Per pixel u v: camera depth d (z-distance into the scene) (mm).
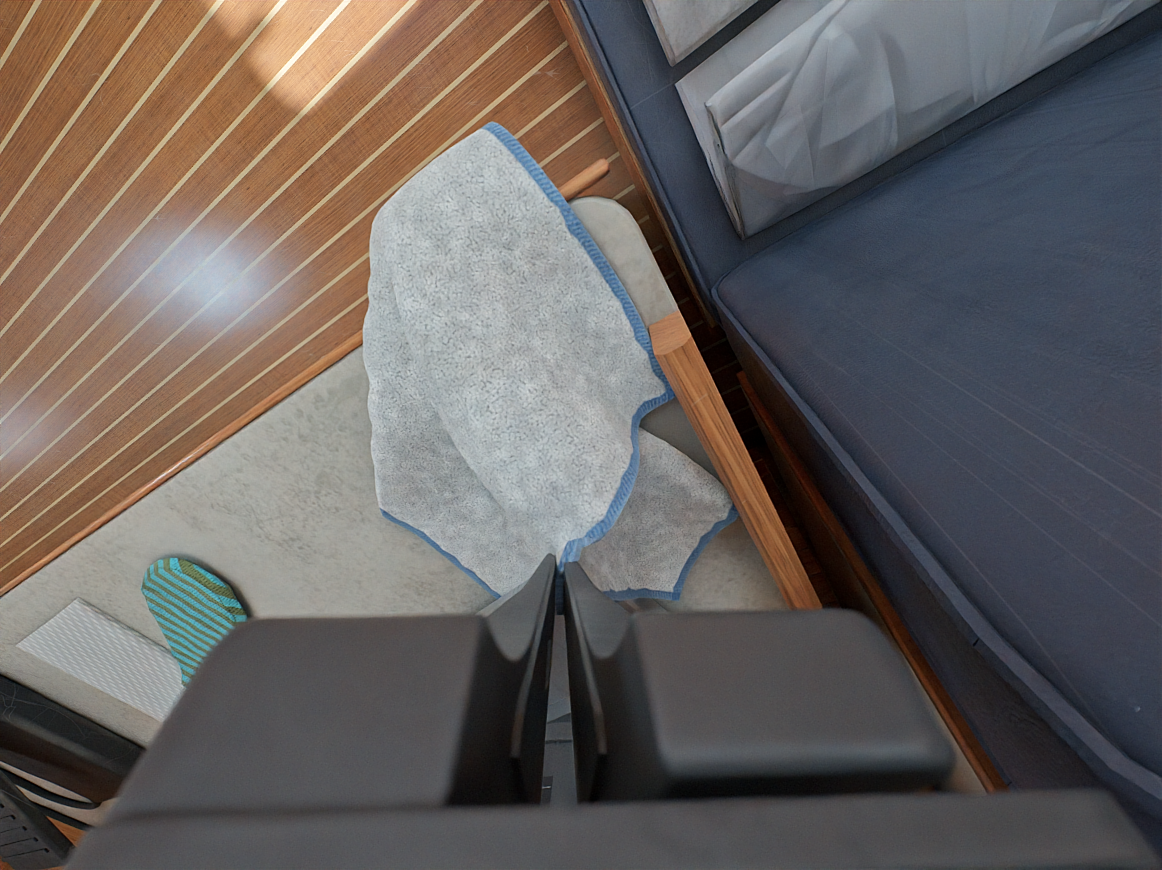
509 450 133
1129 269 149
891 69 289
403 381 166
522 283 143
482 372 133
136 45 728
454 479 195
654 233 805
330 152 784
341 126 762
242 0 687
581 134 738
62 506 1328
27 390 1115
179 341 1005
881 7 268
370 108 745
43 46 740
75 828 522
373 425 176
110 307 976
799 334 237
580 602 93
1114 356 129
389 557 232
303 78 731
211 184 828
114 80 756
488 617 85
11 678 341
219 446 203
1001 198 226
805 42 276
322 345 979
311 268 893
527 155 133
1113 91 249
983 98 314
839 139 318
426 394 167
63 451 1212
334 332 960
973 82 302
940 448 138
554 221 139
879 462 148
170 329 991
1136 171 184
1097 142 216
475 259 136
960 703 147
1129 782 73
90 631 290
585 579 110
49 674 332
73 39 731
